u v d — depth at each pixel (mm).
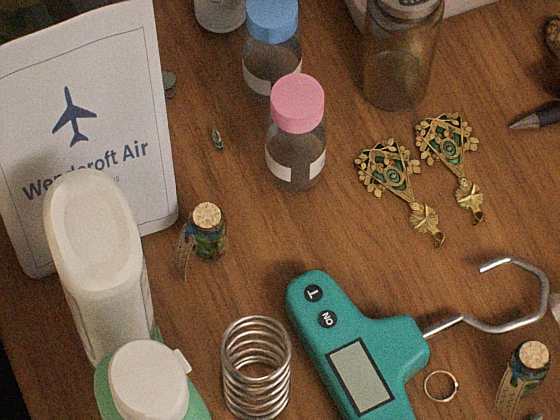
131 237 774
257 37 938
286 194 989
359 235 978
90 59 767
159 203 939
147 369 719
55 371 943
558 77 990
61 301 961
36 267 945
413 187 991
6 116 778
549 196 988
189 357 946
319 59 1028
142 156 878
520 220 982
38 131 807
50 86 773
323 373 921
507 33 1035
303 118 900
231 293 963
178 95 1017
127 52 773
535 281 966
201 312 958
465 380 940
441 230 979
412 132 1006
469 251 974
